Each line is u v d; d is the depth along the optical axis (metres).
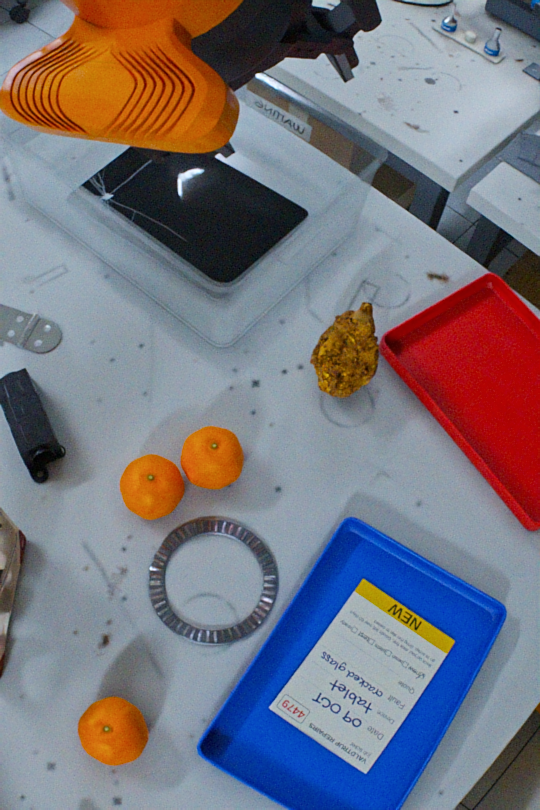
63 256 0.812
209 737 0.581
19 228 0.829
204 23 0.227
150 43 0.218
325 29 0.335
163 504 0.642
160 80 0.217
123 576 0.647
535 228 0.913
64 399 0.727
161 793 0.557
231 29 0.238
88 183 0.853
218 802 0.557
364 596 0.649
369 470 0.714
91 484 0.687
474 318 0.806
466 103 1.027
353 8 0.306
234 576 0.655
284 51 0.302
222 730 0.586
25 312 0.771
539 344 0.796
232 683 0.609
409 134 0.979
